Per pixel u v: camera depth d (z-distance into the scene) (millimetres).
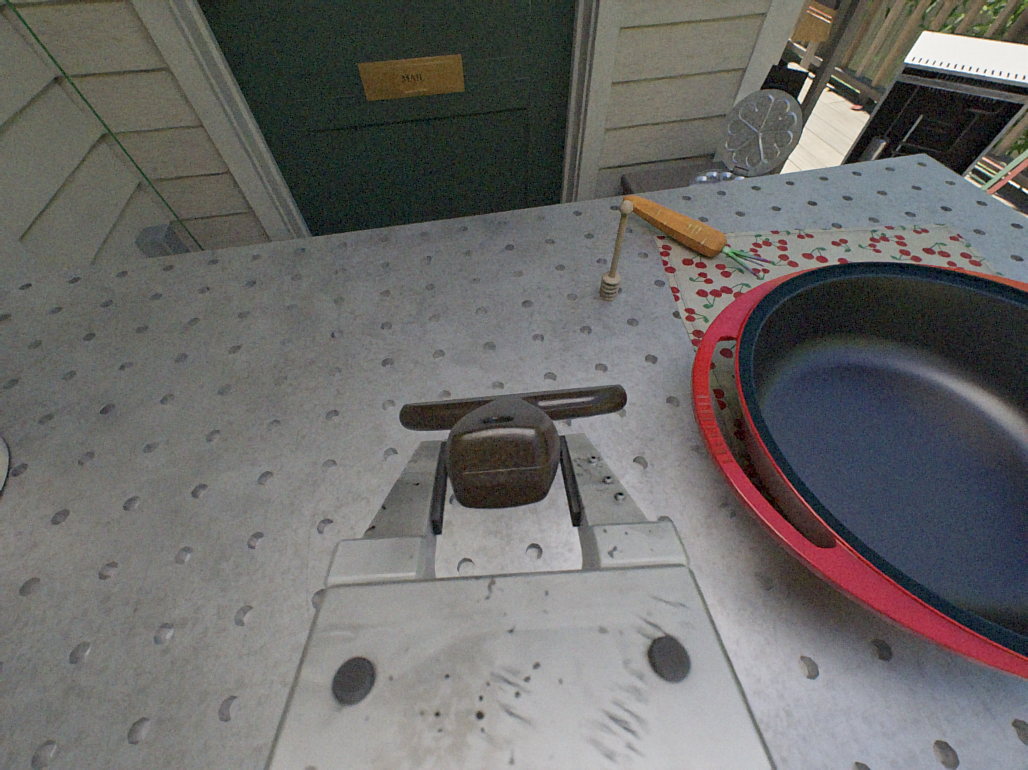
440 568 300
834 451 340
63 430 373
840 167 600
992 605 274
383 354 416
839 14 2614
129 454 358
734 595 286
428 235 528
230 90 1033
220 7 945
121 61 910
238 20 967
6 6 826
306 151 1210
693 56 1117
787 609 281
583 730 58
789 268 477
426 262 497
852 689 256
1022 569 288
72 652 276
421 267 492
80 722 254
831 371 387
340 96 1120
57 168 872
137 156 1058
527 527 315
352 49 1047
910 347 382
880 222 523
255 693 260
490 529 315
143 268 500
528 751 56
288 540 313
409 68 1095
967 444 342
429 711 60
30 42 866
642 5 1008
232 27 974
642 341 419
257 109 1108
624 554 91
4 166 773
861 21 9392
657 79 1151
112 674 268
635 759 56
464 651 66
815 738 243
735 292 456
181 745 247
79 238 895
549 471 103
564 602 72
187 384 399
